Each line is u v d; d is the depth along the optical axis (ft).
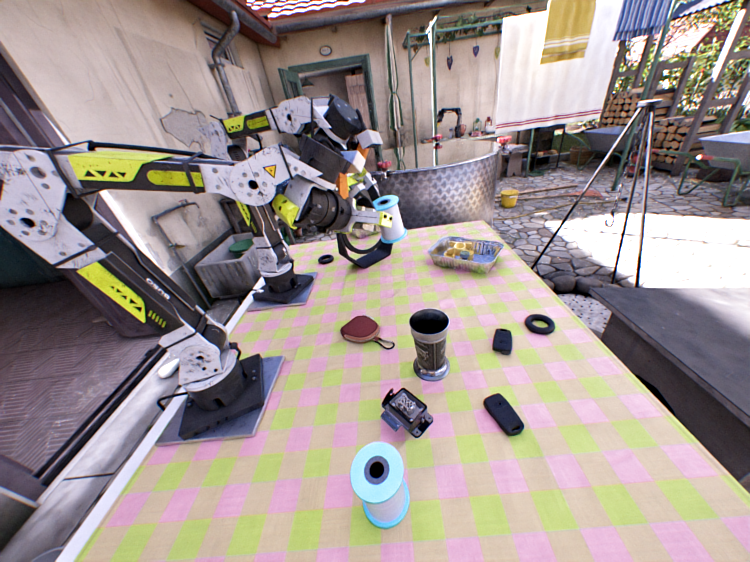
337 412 1.618
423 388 1.680
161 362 6.277
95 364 6.524
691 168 13.156
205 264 7.528
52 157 0.924
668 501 1.094
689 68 12.627
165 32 7.719
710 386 2.045
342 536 1.134
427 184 4.501
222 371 1.577
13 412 5.572
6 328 8.584
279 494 1.294
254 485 1.341
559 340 1.859
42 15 4.805
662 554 0.976
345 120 1.607
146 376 5.953
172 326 1.353
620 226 9.025
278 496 1.288
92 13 5.701
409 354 1.927
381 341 2.074
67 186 0.971
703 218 8.750
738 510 1.046
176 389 5.527
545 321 1.993
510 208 11.774
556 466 1.244
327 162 1.185
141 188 1.040
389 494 0.995
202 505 1.297
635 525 1.048
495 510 1.141
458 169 4.457
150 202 6.504
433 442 1.403
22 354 7.269
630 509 1.089
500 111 10.640
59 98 4.900
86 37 5.514
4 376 6.587
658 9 8.106
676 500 1.094
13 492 3.739
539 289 2.360
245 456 1.468
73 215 1.082
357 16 12.414
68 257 1.093
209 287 7.901
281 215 1.277
